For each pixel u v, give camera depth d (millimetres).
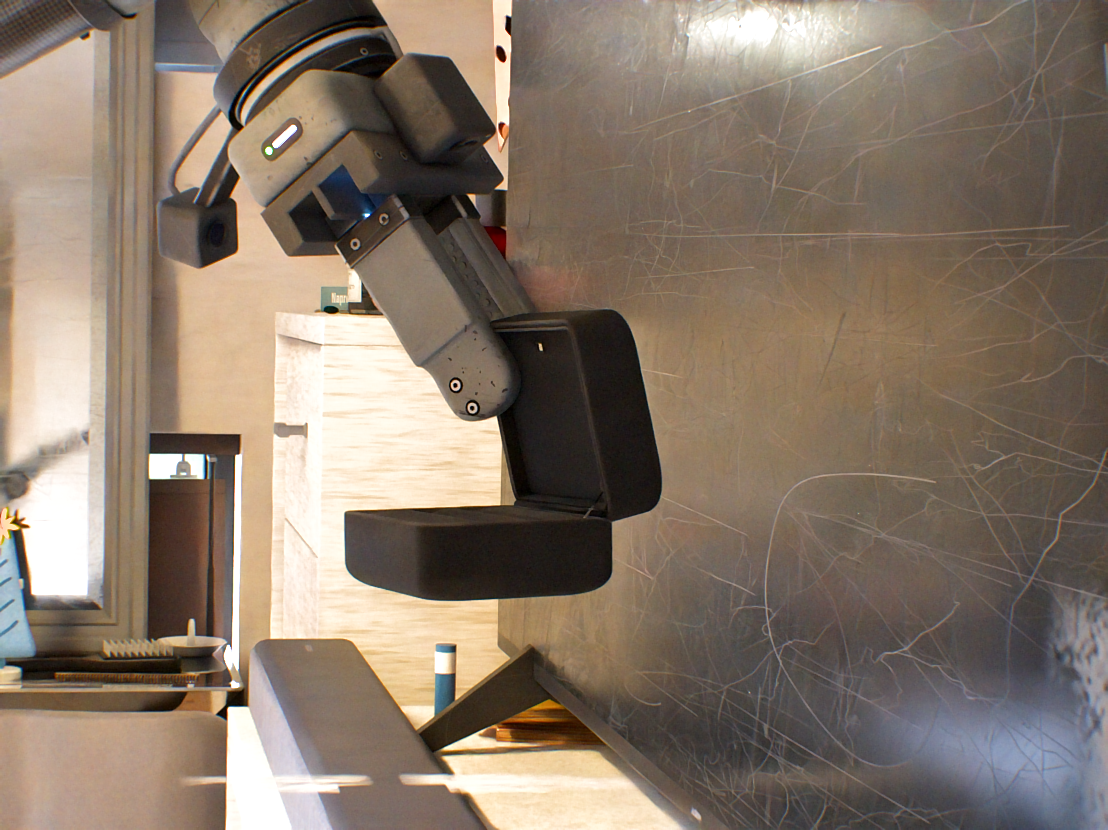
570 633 1786
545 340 834
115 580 3386
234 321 3519
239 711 2117
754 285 1295
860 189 1116
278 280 3527
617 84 1646
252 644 3553
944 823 995
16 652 3152
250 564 3545
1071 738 867
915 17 1043
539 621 1911
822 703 1164
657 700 1506
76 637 3373
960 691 979
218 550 3594
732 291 1340
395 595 2181
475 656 2197
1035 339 905
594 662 1698
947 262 1000
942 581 1001
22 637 3149
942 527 1002
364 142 848
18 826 2571
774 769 1245
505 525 790
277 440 2740
